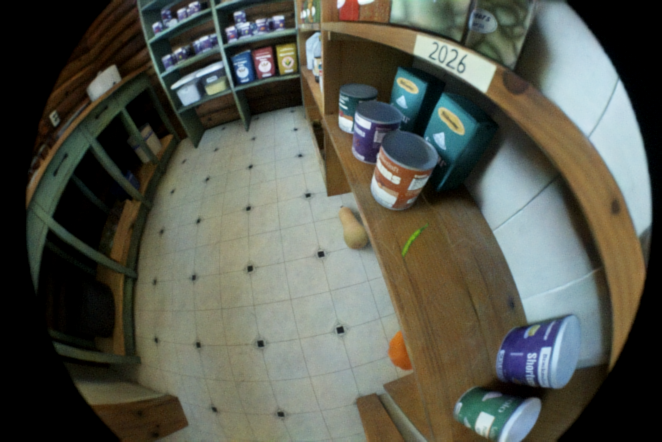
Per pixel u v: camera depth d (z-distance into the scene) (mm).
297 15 627
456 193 386
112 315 354
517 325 217
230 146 1193
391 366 544
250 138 1234
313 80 745
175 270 698
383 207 359
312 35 771
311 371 534
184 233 811
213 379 456
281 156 1114
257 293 688
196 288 668
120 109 463
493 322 231
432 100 352
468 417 112
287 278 730
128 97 503
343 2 202
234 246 792
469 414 116
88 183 465
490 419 77
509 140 240
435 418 148
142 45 381
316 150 1024
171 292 635
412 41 92
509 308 240
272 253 784
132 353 354
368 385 504
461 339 224
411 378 475
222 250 778
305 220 876
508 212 285
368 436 228
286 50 867
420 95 340
